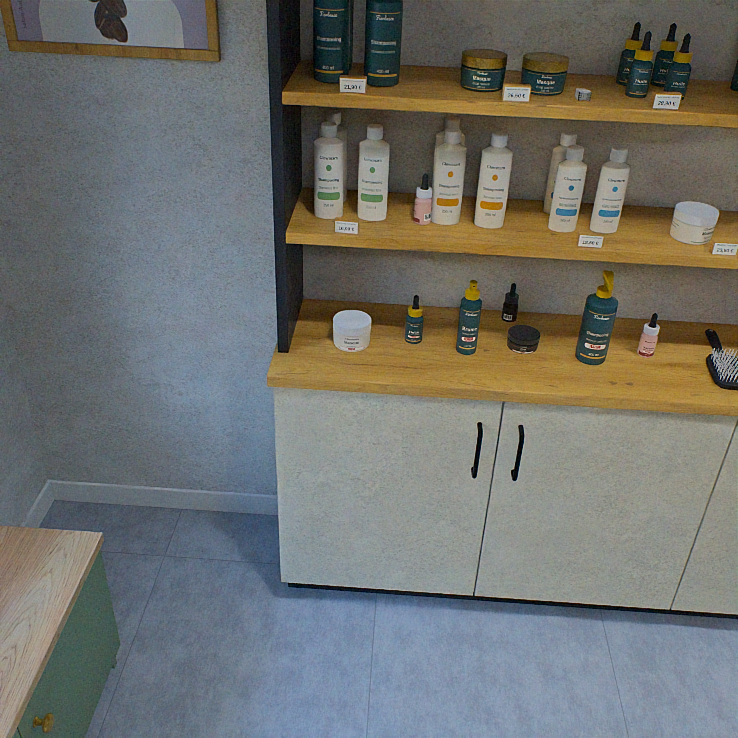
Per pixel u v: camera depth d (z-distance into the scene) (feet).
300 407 5.780
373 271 6.390
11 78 5.726
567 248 5.272
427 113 5.685
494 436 5.818
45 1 5.397
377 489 6.165
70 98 5.779
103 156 6.003
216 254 6.392
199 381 7.083
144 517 7.783
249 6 5.369
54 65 5.658
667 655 6.660
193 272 6.493
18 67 5.681
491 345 6.038
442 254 6.274
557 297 6.418
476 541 6.403
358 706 6.170
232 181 6.049
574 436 5.774
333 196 5.449
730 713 6.232
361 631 6.754
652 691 6.370
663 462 5.855
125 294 6.643
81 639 5.443
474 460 5.800
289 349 5.891
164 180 6.078
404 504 6.233
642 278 6.283
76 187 6.151
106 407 7.305
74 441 7.550
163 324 6.781
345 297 6.534
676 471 5.893
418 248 5.329
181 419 7.329
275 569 7.290
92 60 5.624
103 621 5.854
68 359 7.038
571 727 6.085
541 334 6.199
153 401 7.235
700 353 6.047
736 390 5.647
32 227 6.359
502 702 6.242
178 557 7.370
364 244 5.336
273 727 6.000
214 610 6.883
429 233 5.396
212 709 6.106
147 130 5.874
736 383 5.635
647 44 4.835
